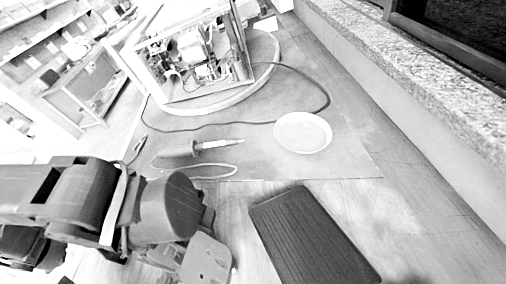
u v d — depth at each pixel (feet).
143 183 0.660
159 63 2.064
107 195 0.627
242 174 1.380
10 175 0.651
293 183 1.199
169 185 0.604
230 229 1.179
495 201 0.721
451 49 0.827
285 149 1.365
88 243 0.576
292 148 1.310
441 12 1.051
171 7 2.427
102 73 11.676
